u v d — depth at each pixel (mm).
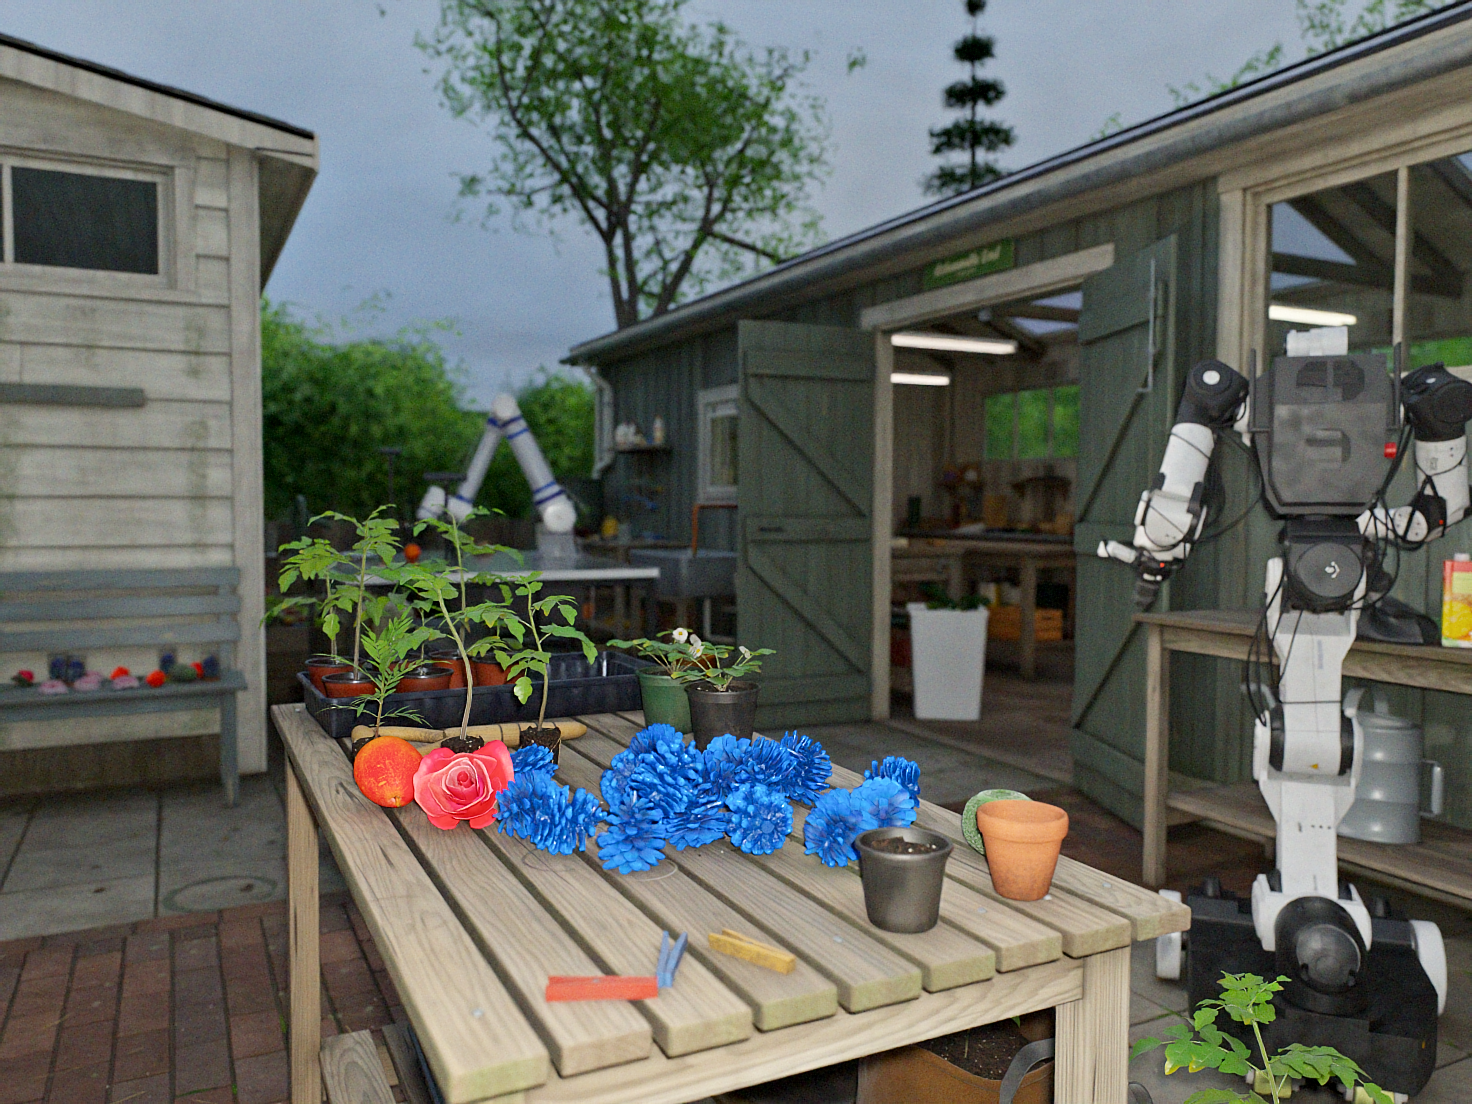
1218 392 2354
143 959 2753
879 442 5720
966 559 7603
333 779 1334
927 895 864
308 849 1756
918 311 5331
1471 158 5733
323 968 2706
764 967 804
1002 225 4518
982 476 10519
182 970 2692
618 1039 702
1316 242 6914
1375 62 3118
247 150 4460
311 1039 1770
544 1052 679
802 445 5483
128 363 4313
